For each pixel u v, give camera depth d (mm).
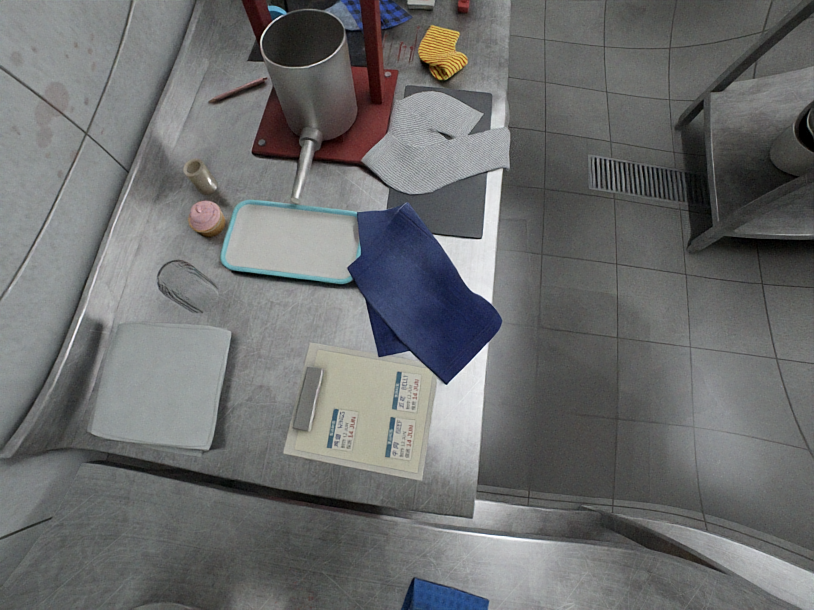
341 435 663
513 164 1796
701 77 1923
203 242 776
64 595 615
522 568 605
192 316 734
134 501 644
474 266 750
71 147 630
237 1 970
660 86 1919
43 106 598
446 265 724
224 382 698
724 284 1617
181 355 688
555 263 1657
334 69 659
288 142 823
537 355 1553
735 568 1167
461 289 711
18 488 647
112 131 698
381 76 788
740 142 1577
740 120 1606
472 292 717
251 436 672
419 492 642
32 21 602
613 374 1524
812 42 1923
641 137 1833
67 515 642
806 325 1562
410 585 598
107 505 643
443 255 730
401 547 619
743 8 2005
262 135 830
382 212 774
